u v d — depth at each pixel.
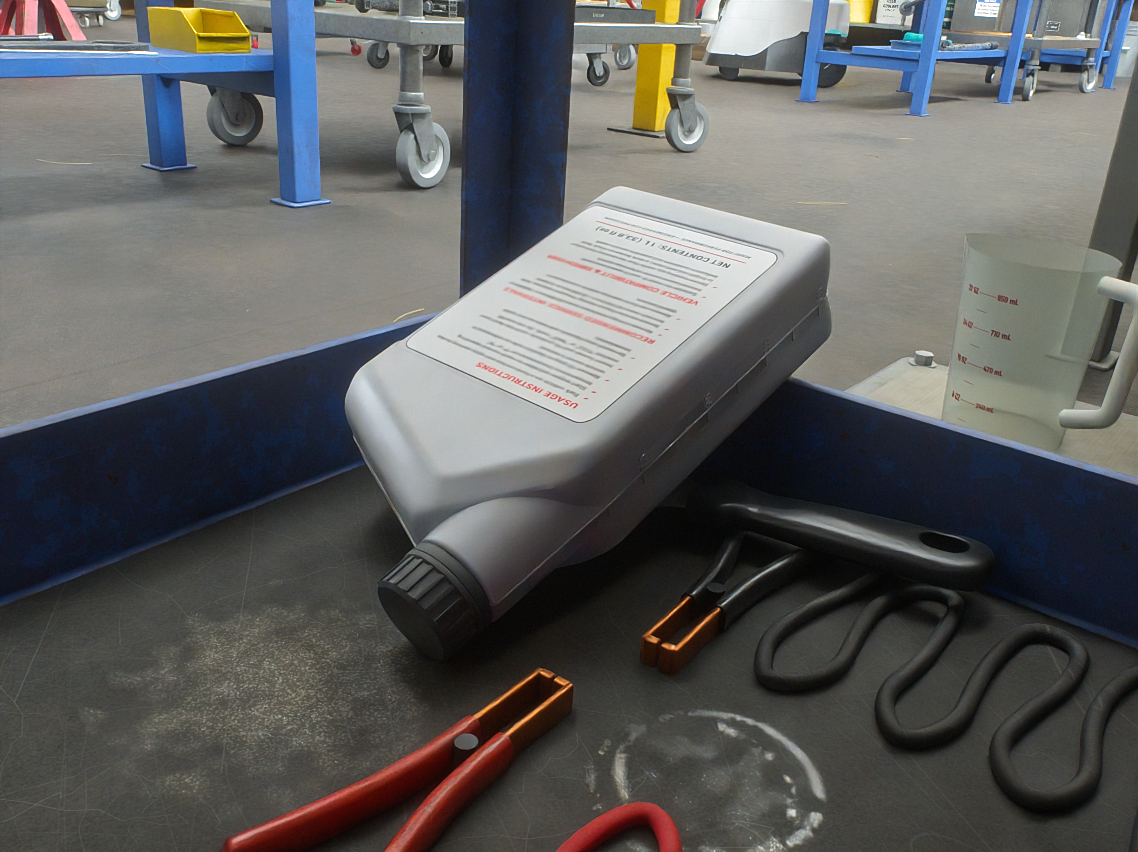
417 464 0.413
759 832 0.325
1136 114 1.114
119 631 0.401
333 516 0.496
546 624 0.423
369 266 1.426
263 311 1.213
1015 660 0.420
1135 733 0.381
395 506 0.430
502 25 0.544
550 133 0.558
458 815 0.324
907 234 1.843
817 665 0.408
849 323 1.312
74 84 3.158
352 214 1.721
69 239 1.462
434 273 1.413
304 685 0.378
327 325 1.180
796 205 2.036
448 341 0.474
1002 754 0.357
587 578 0.458
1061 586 0.448
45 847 0.303
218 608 0.420
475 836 0.317
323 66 4.243
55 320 1.140
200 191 1.818
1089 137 3.505
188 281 1.308
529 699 0.373
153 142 1.969
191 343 1.098
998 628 0.441
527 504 0.396
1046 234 1.919
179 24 1.625
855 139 3.066
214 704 0.365
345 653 0.397
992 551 0.463
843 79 5.372
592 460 0.400
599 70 4.132
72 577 0.434
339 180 1.989
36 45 1.471
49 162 1.981
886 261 1.640
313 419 0.516
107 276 1.306
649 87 2.853
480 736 0.348
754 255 0.483
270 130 2.531
